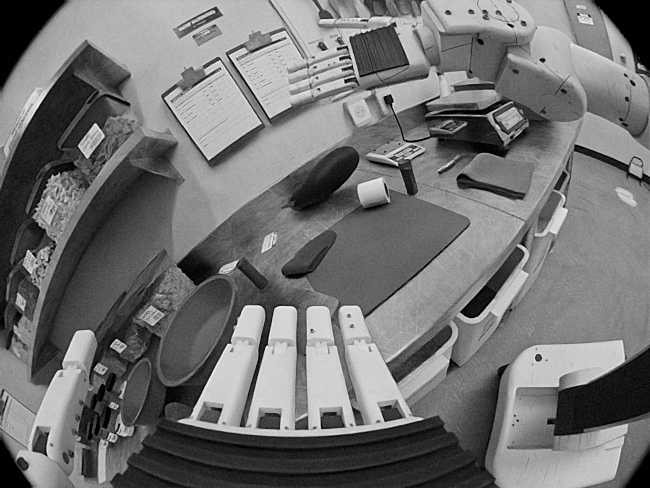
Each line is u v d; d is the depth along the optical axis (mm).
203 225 690
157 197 565
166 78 383
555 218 458
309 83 203
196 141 527
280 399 62
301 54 503
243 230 748
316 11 419
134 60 282
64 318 486
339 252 429
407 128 806
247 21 376
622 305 400
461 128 474
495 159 381
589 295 600
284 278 462
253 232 757
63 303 469
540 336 698
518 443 370
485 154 398
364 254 390
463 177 399
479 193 355
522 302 864
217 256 748
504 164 358
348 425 52
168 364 305
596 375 172
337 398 64
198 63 405
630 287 384
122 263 588
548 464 194
